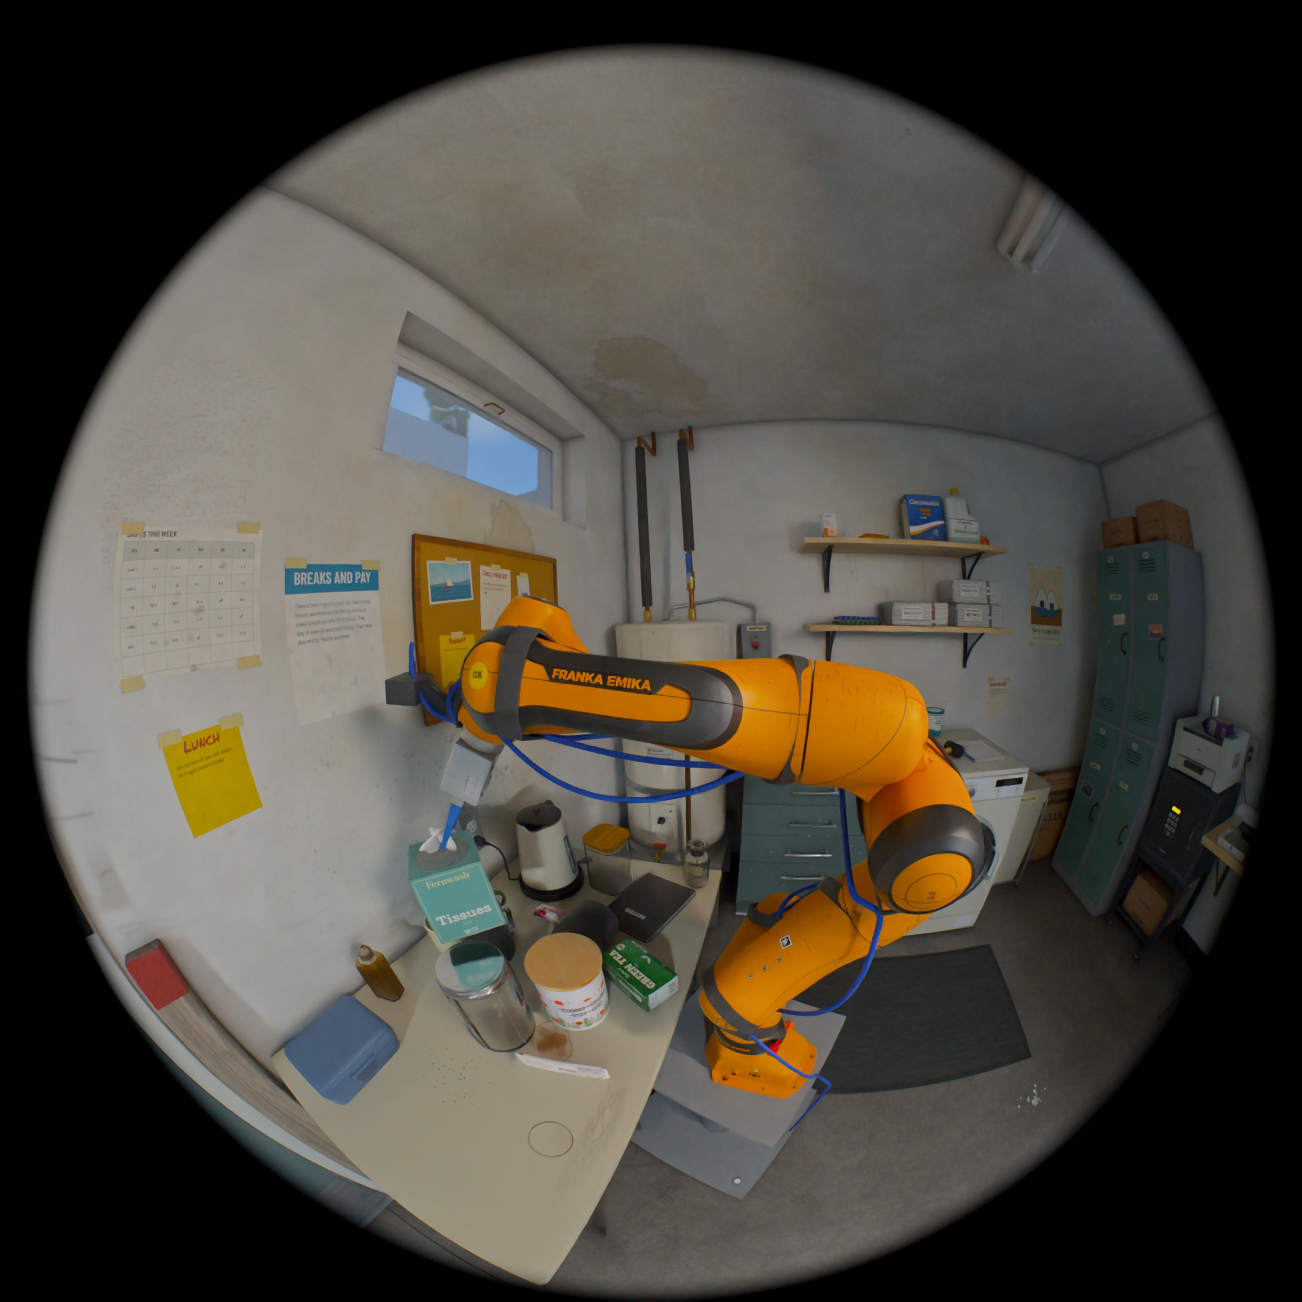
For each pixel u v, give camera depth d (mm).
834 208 320
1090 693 1145
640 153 231
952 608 1282
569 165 248
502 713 294
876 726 247
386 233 281
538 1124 247
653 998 495
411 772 698
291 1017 250
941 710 1416
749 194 336
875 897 294
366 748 590
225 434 231
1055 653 1232
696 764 374
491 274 556
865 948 294
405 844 653
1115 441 594
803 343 926
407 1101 220
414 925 622
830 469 1531
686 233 488
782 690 277
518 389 993
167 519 176
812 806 1342
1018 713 1359
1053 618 1214
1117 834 669
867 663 1624
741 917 1554
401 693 402
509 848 1002
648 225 460
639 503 1564
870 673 275
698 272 637
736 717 265
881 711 249
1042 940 747
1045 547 1173
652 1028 457
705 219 435
